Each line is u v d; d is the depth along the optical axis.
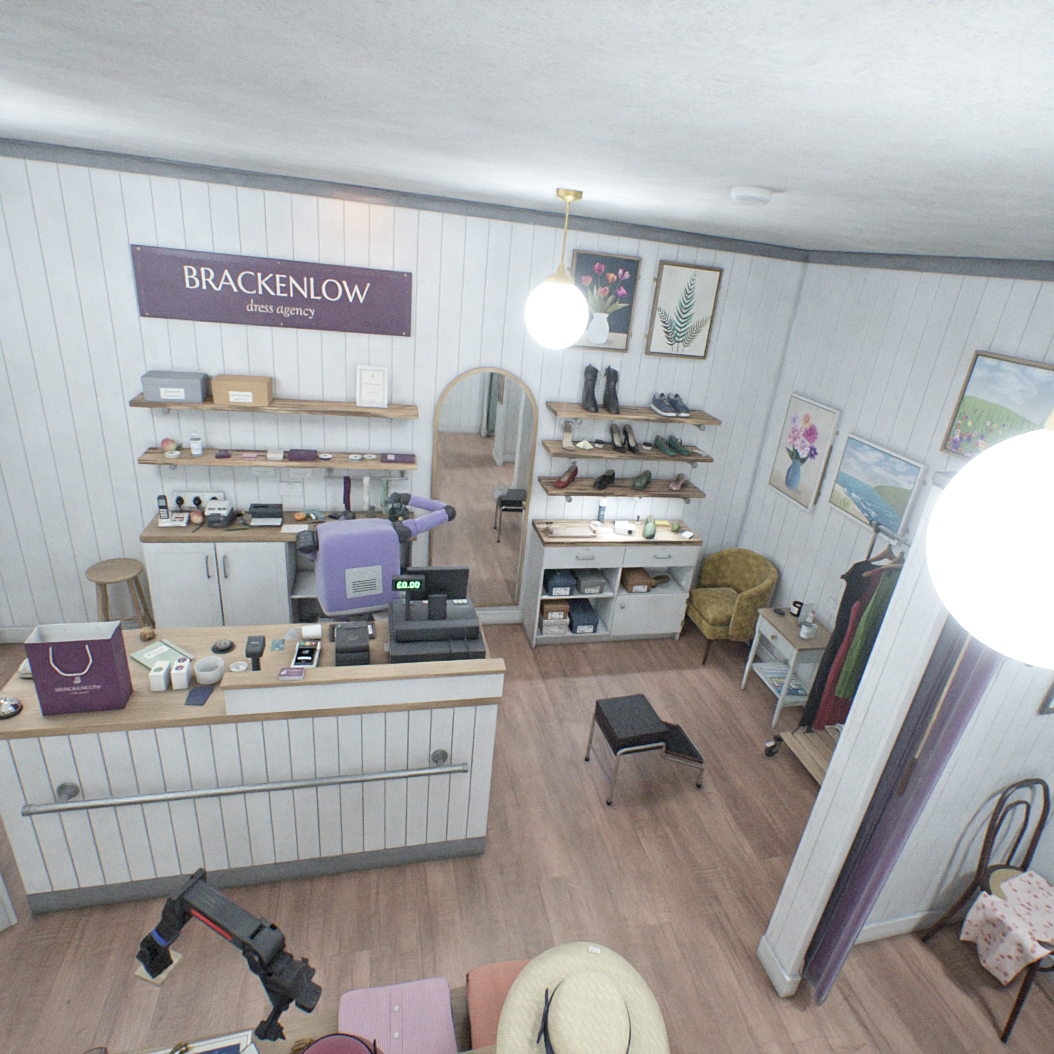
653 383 4.342
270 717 2.365
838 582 3.977
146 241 3.296
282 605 3.921
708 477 4.763
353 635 2.642
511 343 3.992
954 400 3.168
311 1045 1.140
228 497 3.942
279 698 2.341
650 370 4.298
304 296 3.570
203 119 1.645
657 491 4.398
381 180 2.896
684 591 4.725
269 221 3.398
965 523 0.644
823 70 0.703
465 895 2.770
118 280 3.335
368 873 2.812
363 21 0.730
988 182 1.200
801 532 4.325
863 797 2.109
